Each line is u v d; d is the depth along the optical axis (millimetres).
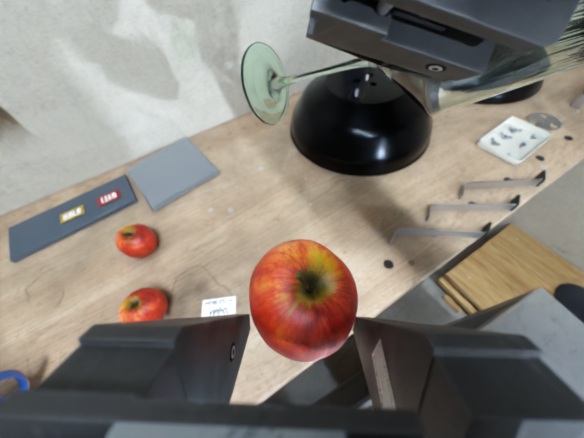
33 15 406
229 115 722
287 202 548
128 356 59
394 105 522
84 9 431
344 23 81
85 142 573
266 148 649
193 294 447
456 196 530
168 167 619
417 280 437
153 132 640
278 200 553
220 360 97
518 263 1143
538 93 707
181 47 545
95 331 64
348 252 474
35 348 413
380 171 567
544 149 589
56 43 441
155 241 482
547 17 70
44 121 507
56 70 465
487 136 618
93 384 53
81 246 517
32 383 385
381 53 97
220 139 680
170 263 484
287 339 119
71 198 593
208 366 84
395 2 69
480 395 50
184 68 576
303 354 122
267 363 381
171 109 624
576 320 391
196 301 440
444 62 91
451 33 87
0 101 454
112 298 452
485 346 59
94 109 538
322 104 557
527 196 519
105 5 441
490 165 571
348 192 553
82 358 59
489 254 1178
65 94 496
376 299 423
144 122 611
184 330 67
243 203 554
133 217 551
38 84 465
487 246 1201
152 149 669
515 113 666
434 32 87
